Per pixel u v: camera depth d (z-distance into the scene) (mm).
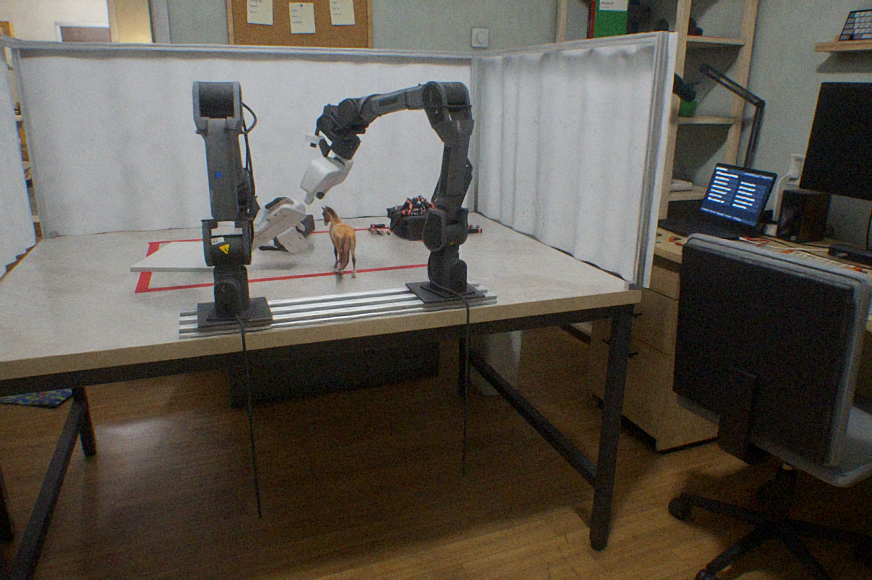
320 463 2144
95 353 1123
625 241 1585
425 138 2307
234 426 2368
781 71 2358
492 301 1396
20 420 2375
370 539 1784
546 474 2100
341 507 1920
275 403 2546
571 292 1486
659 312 2085
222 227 2118
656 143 1414
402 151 2306
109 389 2636
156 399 2560
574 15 3089
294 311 1294
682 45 2327
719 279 1420
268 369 2492
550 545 1769
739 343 1411
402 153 2308
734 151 2566
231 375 2443
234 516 1869
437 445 2264
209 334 1198
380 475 2083
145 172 2011
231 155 1162
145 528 1807
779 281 1291
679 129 2886
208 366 1213
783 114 2371
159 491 1976
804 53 2261
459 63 2280
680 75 2362
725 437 1475
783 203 2147
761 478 2085
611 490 1697
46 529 1504
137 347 1146
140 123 1968
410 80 2232
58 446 1812
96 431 2312
